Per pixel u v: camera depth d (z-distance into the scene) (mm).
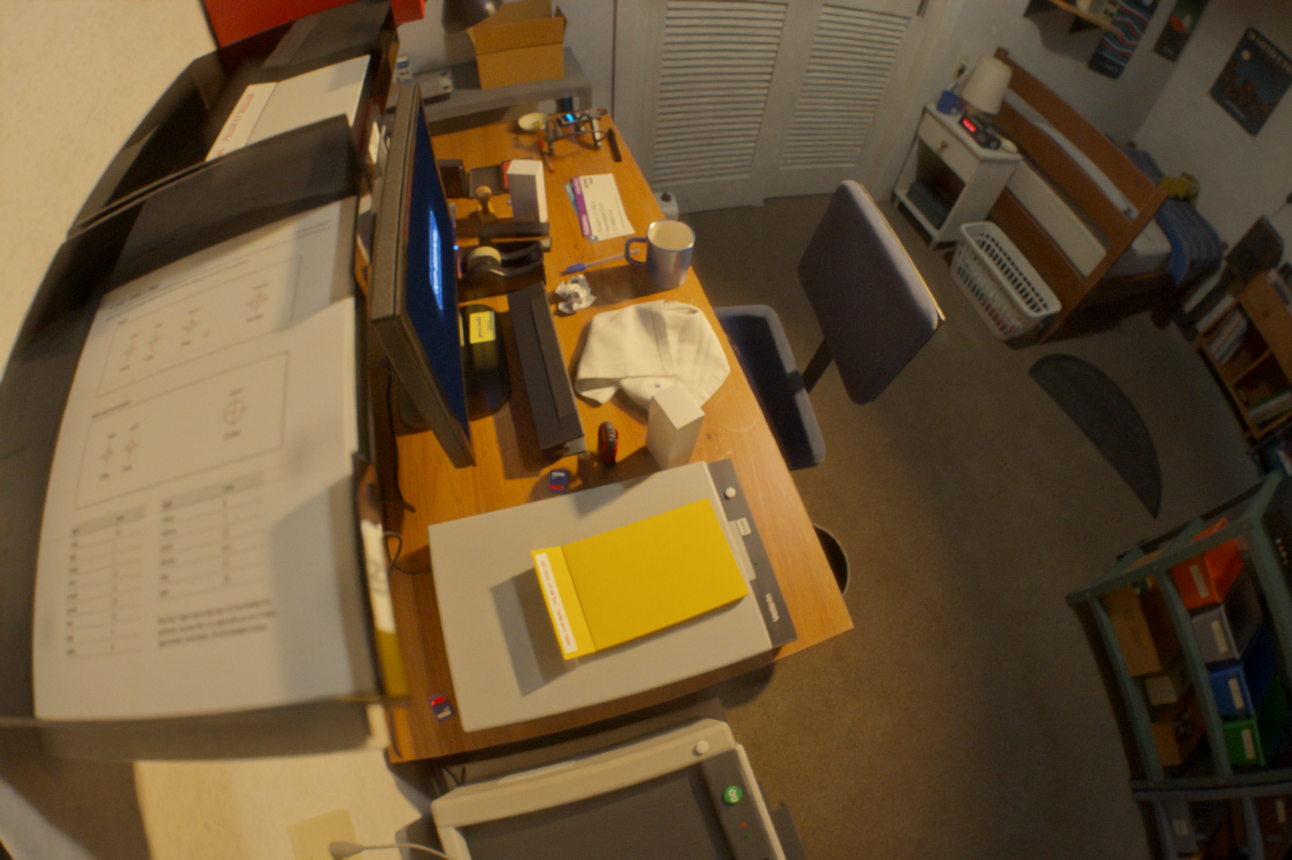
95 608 146
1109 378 1880
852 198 901
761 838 454
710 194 2066
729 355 844
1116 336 2035
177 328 226
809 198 2262
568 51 1303
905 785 1098
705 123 1753
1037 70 1730
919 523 1495
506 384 775
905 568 1420
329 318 233
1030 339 1942
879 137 2045
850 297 952
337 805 375
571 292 882
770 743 1167
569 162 1092
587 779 480
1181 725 982
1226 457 1713
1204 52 1481
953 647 1298
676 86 1589
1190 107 1756
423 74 1222
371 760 487
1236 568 876
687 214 2129
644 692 586
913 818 1047
